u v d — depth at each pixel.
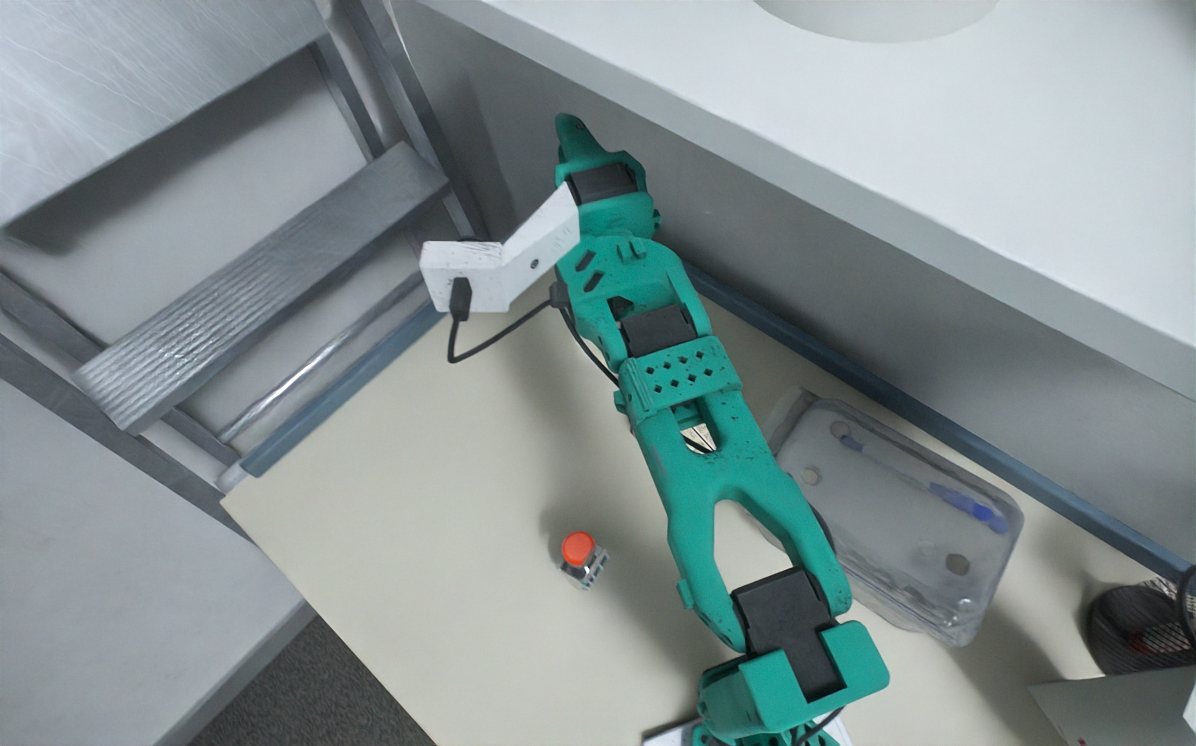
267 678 1.291
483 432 0.564
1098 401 0.473
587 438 0.557
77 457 0.741
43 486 0.728
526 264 0.302
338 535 0.521
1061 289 0.187
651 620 0.480
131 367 0.617
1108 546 0.497
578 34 0.254
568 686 0.459
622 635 0.475
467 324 0.623
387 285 0.986
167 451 0.835
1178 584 0.393
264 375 0.893
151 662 1.040
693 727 0.429
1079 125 0.218
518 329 0.618
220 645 1.163
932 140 0.217
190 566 0.988
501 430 0.564
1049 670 0.454
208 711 1.231
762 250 0.605
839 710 0.332
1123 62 0.235
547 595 0.491
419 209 0.740
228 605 1.116
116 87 0.488
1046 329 0.459
